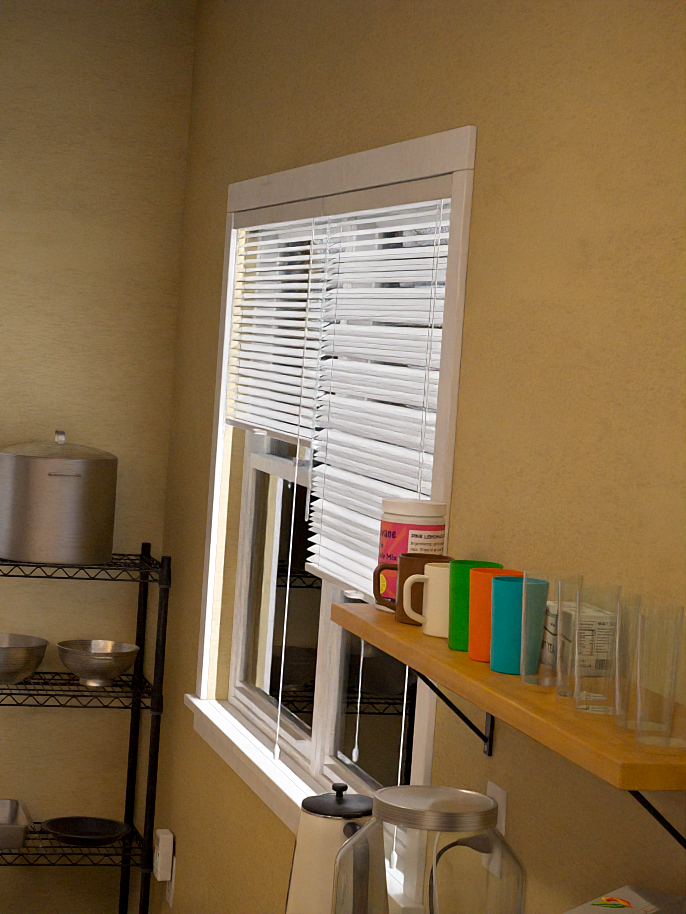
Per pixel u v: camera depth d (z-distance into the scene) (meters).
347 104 4.334
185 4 6.003
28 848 6.054
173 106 6.014
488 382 3.387
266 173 5.030
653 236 2.776
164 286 6.041
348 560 4.215
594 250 2.975
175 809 5.698
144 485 6.065
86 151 5.964
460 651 2.925
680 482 2.654
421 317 3.769
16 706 6.019
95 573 6.048
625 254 2.865
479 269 3.460
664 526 2.694
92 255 5.987
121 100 5.978
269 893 4.625
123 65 5.972
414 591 3.154
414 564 3.153
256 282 5.323
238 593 5.342
